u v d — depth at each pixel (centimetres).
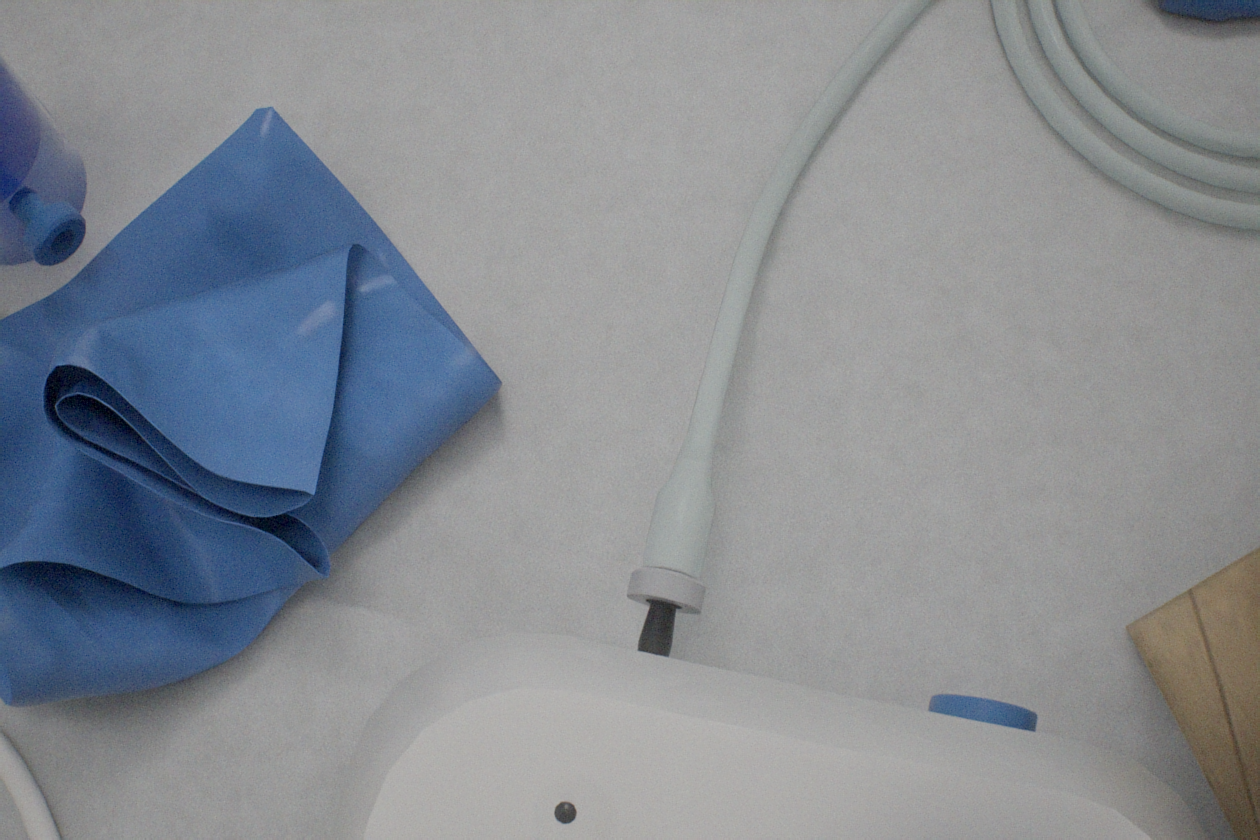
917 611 33.8
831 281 36.2
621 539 34.7
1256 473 34.1
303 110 38.6
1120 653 33.1
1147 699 32.8
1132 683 32.9
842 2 38.5
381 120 38.3
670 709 25.3
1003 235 36.3
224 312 34.7
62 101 39.2
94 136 38.8
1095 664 33.1
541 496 35.1
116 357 30.9
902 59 37.9
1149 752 32.4
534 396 35.8
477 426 35.7
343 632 34.5
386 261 36.8
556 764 25.1
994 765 25.1
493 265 36.9
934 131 37.2
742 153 37.4
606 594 34.3
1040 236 36.2
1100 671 33.1
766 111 37.7
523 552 34.8
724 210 36.9
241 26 39.5
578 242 36.9
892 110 37.5
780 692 27.0
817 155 37.2
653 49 38.4
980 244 36.3
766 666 33.6
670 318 36.2
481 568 34.7
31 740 34.1
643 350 36.0
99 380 30.5
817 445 35.0
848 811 24.5
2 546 34.9
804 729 25.4
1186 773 32.2
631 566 34.5
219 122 38.6
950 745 25.7
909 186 36.8
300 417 32.7
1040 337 35.5
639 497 35.0
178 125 38.7
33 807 33.0
